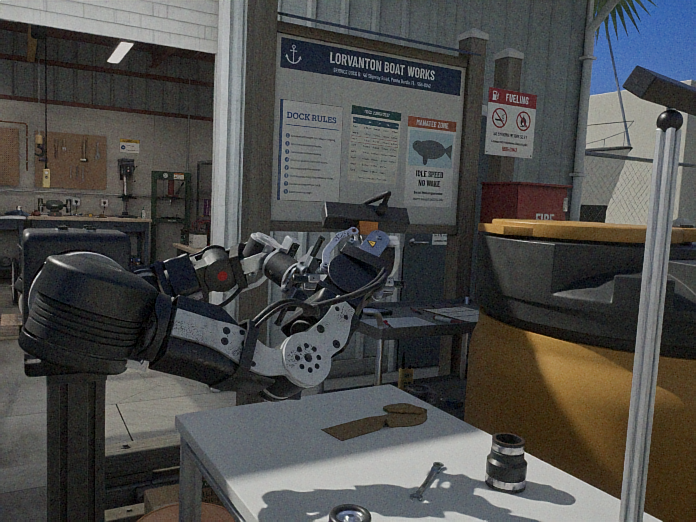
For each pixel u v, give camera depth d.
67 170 8.443
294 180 2.297
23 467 2.730
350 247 0.750
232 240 3.839
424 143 2.571
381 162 2.477
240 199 3.862
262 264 1.078
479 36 2.614
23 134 8.156
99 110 8.581
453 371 2.757
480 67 2.642
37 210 7.775
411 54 2.479
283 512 0.909
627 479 0.731
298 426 1.255
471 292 4.862
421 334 2.048
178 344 0.575
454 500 0.970
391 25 4.262
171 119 9.077
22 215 7.753
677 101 0.677
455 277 2.710
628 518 0.735
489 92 2.676
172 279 1.032
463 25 4.566
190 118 9.215
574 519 0.928
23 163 8.194
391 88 2.462
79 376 0.686
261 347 0.619
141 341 0.588
